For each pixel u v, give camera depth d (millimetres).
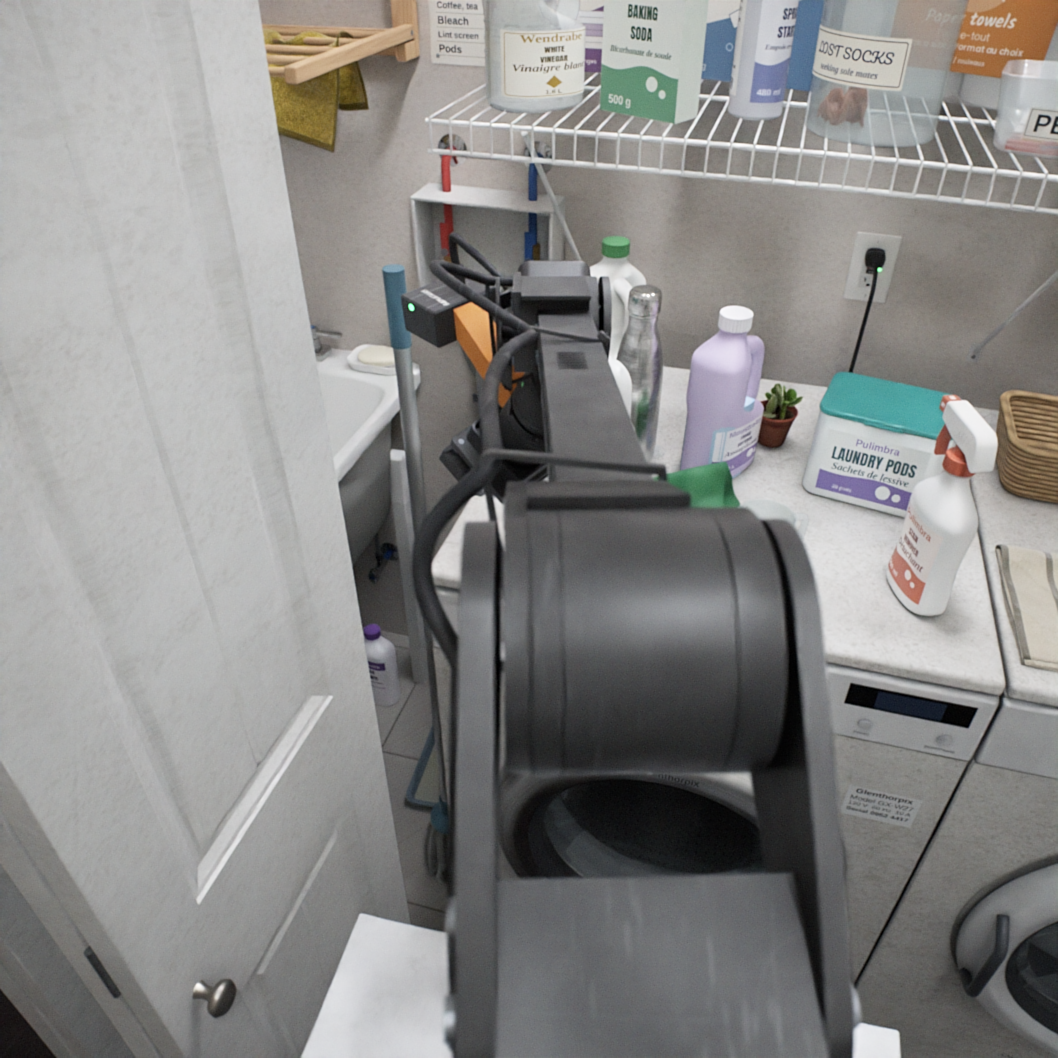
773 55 988
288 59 1202
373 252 1706
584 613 190
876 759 1068
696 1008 179
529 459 257
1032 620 1014
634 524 207
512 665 189
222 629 679
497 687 214
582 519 209
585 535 202
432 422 1913
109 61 466
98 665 547
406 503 1877
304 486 750
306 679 842
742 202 1467
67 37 438
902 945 1287
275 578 743
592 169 1500
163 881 653
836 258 1480
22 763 493
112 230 493
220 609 672
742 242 1506
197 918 709
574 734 194
